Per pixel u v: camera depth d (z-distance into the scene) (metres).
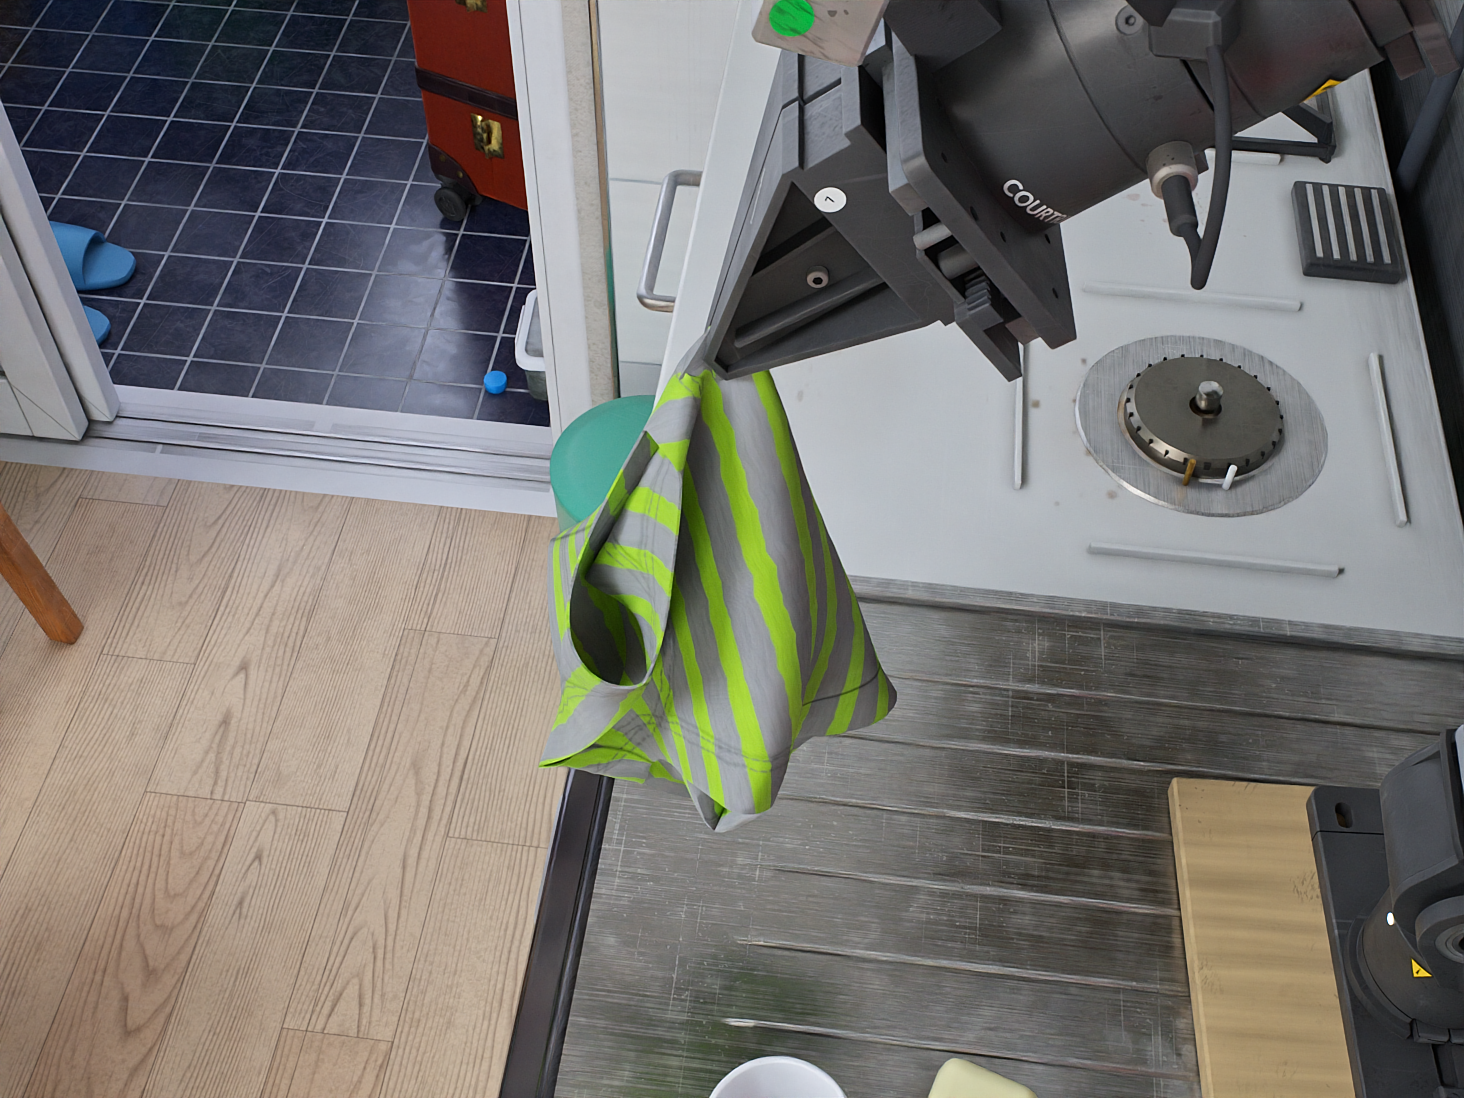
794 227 0.445
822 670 0.610
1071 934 0.775
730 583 0.537
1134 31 0.371
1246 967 0.750
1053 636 0.884
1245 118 0.385
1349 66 0.373
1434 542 0.956
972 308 0.403
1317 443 1.002
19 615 1.931
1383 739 0.845
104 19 2.694
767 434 0.505
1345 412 1.021
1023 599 0.892
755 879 0.792
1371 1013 0.725
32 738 1.824
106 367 2.190
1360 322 1.072
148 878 1.718
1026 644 0.881
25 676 1.876
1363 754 0.840
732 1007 0.751
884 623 0.889
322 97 2.567
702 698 0.567
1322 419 1.015
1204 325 1.069
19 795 1.779
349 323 2.248
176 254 2.333
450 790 1.788
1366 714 0.855
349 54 2.640
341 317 2.255
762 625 0.539
